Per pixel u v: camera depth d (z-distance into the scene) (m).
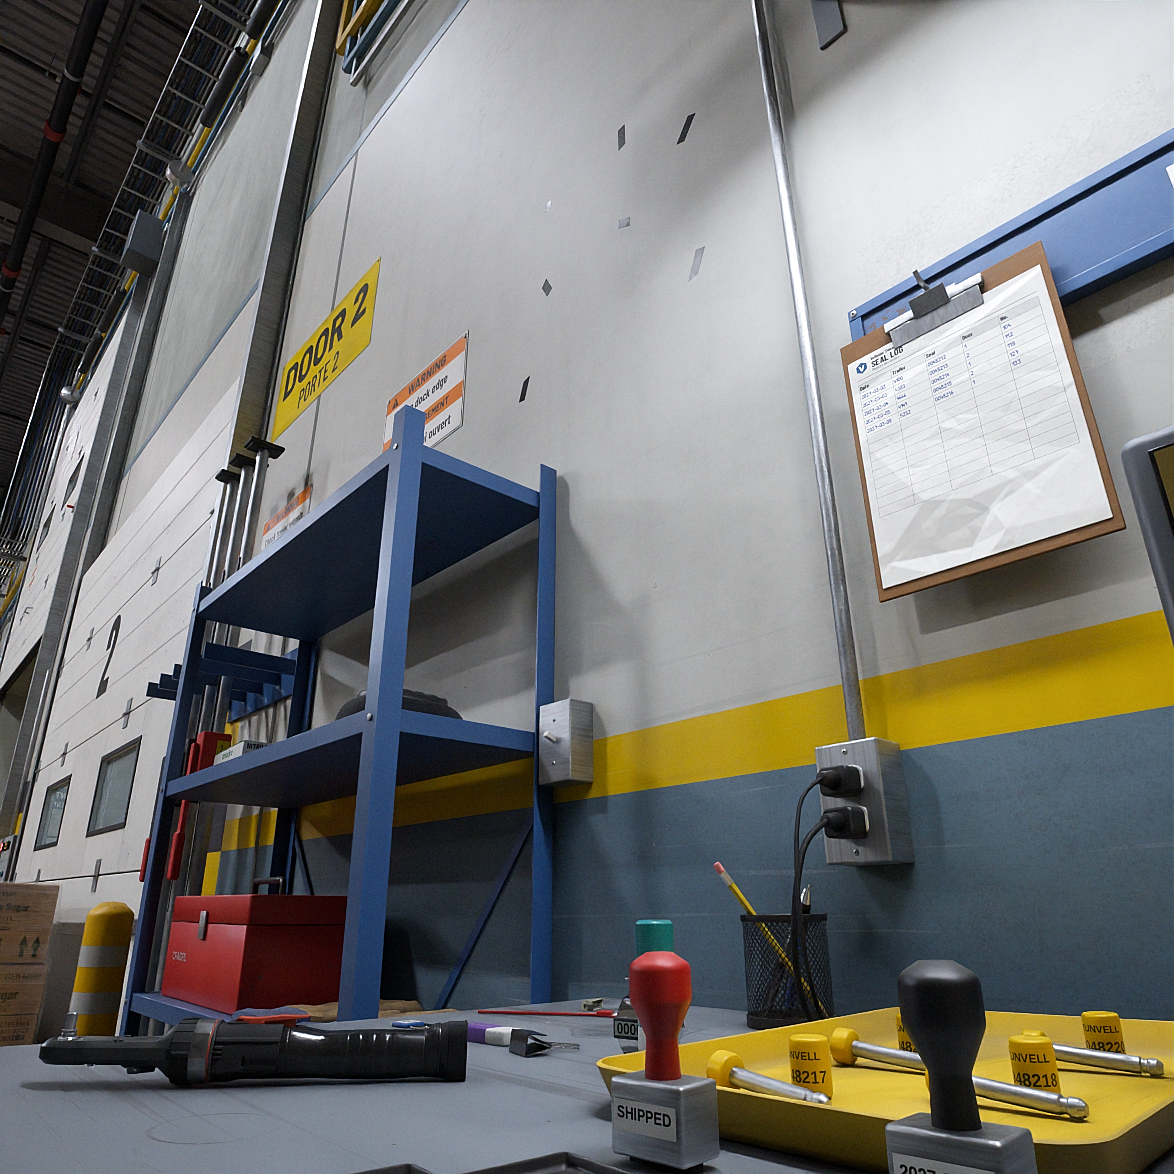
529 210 1.702
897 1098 0.433
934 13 0.998
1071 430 0.715
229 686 2.041
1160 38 0.770
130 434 5.148
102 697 3.412
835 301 1.007
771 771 0.909
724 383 1.122
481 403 1.645
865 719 0.838
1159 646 0.653
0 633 8.886
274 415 2.762
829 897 0.818
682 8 1.449
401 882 1.428
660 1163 0.322
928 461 0.816
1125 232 0.738
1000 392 0.775
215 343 3.845
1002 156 0.876
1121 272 0.735
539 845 1.126
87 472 5.824
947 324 0.838
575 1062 0.569
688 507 1.115
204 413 3.637
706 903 0.930
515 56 1.976
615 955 1.013
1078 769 0.677
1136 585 0.677
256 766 1.290
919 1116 0.272
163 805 1.653
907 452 0.837
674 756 1.022
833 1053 0.527
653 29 1.508
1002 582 0.765
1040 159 0.840
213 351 3.841
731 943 0.891
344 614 1.788
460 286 1.868
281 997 1.238
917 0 1.025
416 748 1.143
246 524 2.202
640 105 1.473
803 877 0.846
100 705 3.404
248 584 1.621
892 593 0.812
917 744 0.789
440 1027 0.517
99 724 3.326
